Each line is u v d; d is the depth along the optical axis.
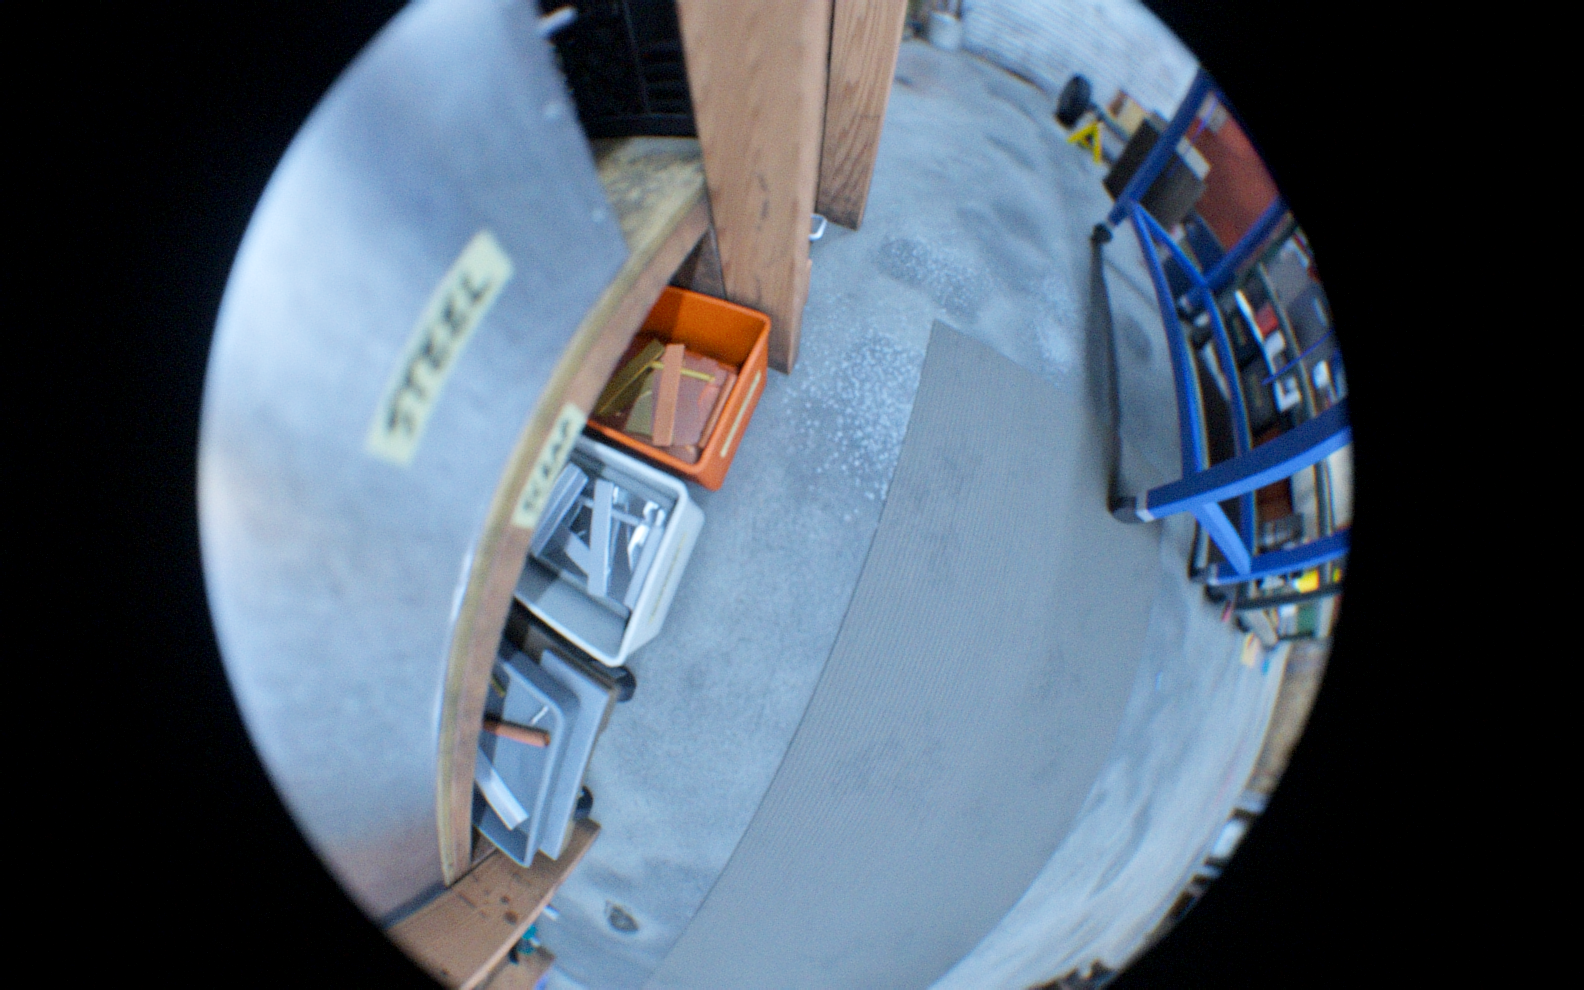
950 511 0.482
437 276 0.096
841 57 0.283
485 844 0.201
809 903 0.341
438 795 0.133
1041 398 0.522
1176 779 0.297
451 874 0.109
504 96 0.068
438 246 0.089
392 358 0.089
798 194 0.236
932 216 0.620
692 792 0.401
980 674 0.431
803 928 0.323
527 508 0.222
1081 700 0.406
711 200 0.271
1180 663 0.393
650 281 0.260
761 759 0.414
